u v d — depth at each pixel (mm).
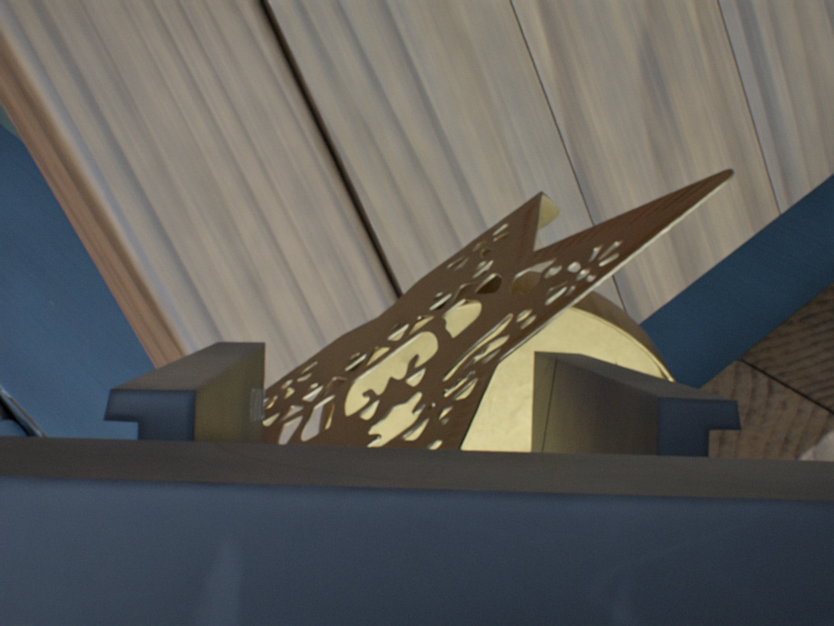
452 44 338
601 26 355
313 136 330
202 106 315
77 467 76
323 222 337
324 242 339
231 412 129
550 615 72
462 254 206
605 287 381
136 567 72
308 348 346
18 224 686
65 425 578
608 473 81
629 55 362
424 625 72
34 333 625
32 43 294
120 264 326
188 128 315
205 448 86
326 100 328
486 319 182
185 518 72
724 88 379
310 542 72
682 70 371
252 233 330
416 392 177
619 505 72
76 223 339
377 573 72
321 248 339
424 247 352
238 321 335
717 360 495
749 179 392
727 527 72
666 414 106
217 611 72
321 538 72
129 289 335
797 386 455
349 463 81
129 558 72
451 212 352
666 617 72
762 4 376
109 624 72
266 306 337
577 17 351
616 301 384
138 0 301
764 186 395
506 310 180
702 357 498
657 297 390
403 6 329
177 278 325
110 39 301
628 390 118
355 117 333
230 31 313
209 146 319
